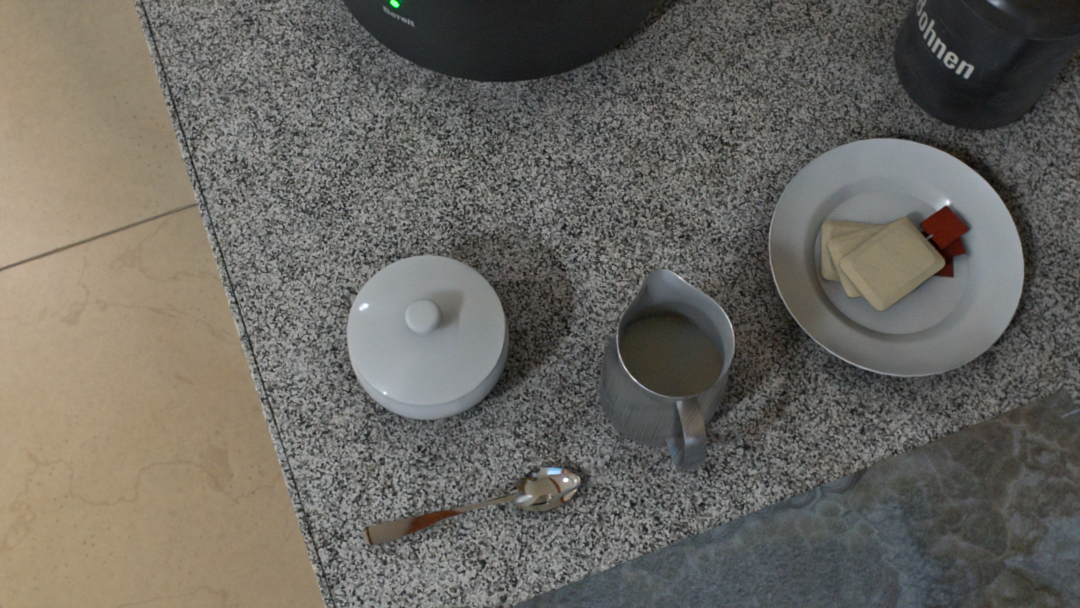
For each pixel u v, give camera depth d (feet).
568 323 2.662
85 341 5.741
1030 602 2.460
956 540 2.503
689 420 2.279
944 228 2.680
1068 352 2.645
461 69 2.774
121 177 6.028
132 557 5.403
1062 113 2.843
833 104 2.848
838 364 2.633
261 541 5.430
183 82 2.859
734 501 2.532
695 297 2.364
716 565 2.484
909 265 2.630
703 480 2.547
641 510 2.525
